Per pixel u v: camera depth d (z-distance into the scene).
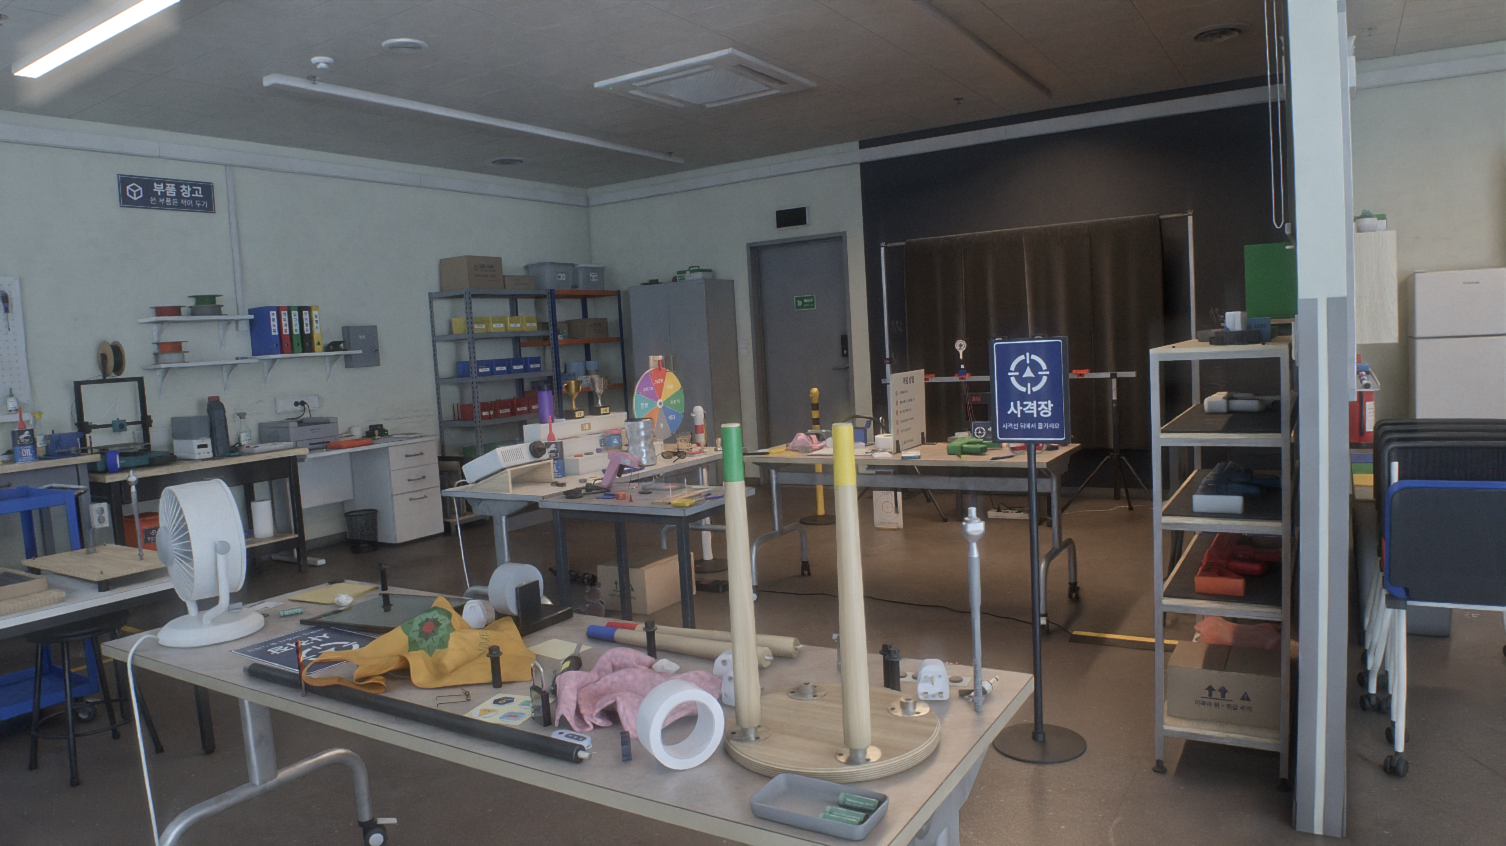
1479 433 2.879
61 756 3.128
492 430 8.030
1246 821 2.331
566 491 3.529
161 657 1.842
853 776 1.174
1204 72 5.879
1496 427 3.019
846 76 5.619
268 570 5.982
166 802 2.766
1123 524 5.889
